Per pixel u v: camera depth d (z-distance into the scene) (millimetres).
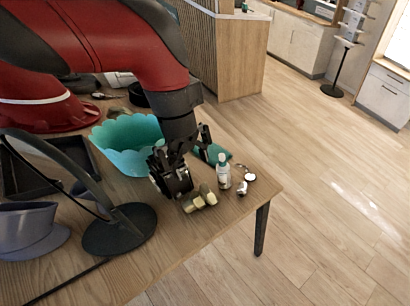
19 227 351
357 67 3050
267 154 1828
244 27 1783
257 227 912
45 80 550
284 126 2183
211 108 2068
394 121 2691
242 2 1906
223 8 1529
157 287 935
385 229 1608
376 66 2494
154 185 512
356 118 2756
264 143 1916
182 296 941
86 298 365
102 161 562
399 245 1533
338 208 1630
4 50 185
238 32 1771
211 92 2270
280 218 1430
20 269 375
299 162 1869
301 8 3114
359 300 1173
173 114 342
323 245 1376
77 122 615
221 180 590
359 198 1766
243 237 1259
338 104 2901
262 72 2351
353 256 1374
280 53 3343
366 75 2638
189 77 375
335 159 2037
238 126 1983
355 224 1566
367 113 2958
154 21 253
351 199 1733
